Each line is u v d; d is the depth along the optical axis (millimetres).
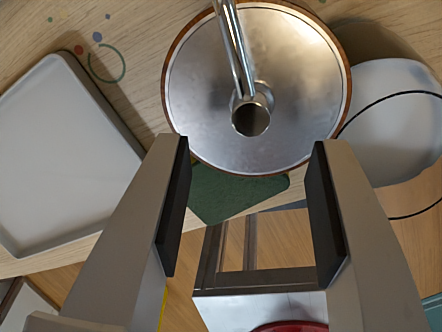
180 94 99
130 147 272
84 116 282
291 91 94
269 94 93
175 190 70
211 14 86
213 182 269
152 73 254
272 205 317
